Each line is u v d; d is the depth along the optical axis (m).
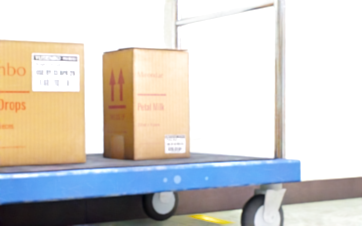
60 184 1.149
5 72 1.247
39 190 1.130
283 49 1.426
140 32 1.797
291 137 2.051
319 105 2.107
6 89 1.248
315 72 2.100
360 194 2.181
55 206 1.668
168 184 1.254
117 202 1.752
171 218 1.793
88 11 1.723
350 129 2.171
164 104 1.408
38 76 1.276
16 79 1.257
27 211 1.633
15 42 1.257
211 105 1.908
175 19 1.768
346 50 2.165
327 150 2.122
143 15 1.802
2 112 1.244
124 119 1.400
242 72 1.961
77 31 1.708
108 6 1.751
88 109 1.722
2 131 1.244
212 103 1.909
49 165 1.268
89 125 1.723
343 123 2.157
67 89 1.304
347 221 1.708
